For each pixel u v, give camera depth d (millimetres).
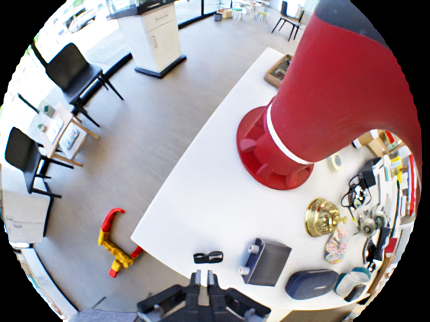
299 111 115
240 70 1345
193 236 227
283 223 235
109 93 1244
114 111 1167
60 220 828
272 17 2301
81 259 745
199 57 1402
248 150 260
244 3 1566
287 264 209
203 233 229
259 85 327
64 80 671
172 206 241
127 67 1374
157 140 1082
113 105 1190
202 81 1272
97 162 1018
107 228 829
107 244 771
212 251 218
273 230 231
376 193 247
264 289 194
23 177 500
